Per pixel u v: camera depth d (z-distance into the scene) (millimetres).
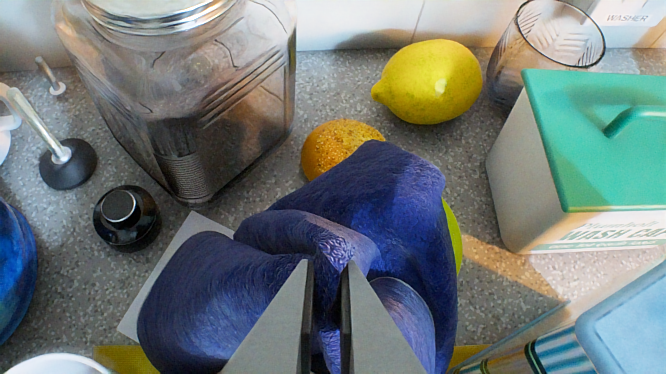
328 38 450
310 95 439
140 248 356
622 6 397
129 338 330
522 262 377
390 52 471
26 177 381
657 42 500
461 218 392
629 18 412
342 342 106
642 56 501
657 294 176
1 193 373
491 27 458
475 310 357
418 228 236
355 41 458
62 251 355
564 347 186
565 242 346
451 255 244
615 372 162
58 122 408
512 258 378
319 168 374
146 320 287
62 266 350
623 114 284
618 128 291
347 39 455
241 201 385
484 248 381
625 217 298
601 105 314
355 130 381
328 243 130
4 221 288
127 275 351
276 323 104
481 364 269
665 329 167
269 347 96
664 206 281
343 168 292
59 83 418
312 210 276
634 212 290
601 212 286
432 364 205
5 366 313
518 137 341
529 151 324
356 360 92
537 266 376
